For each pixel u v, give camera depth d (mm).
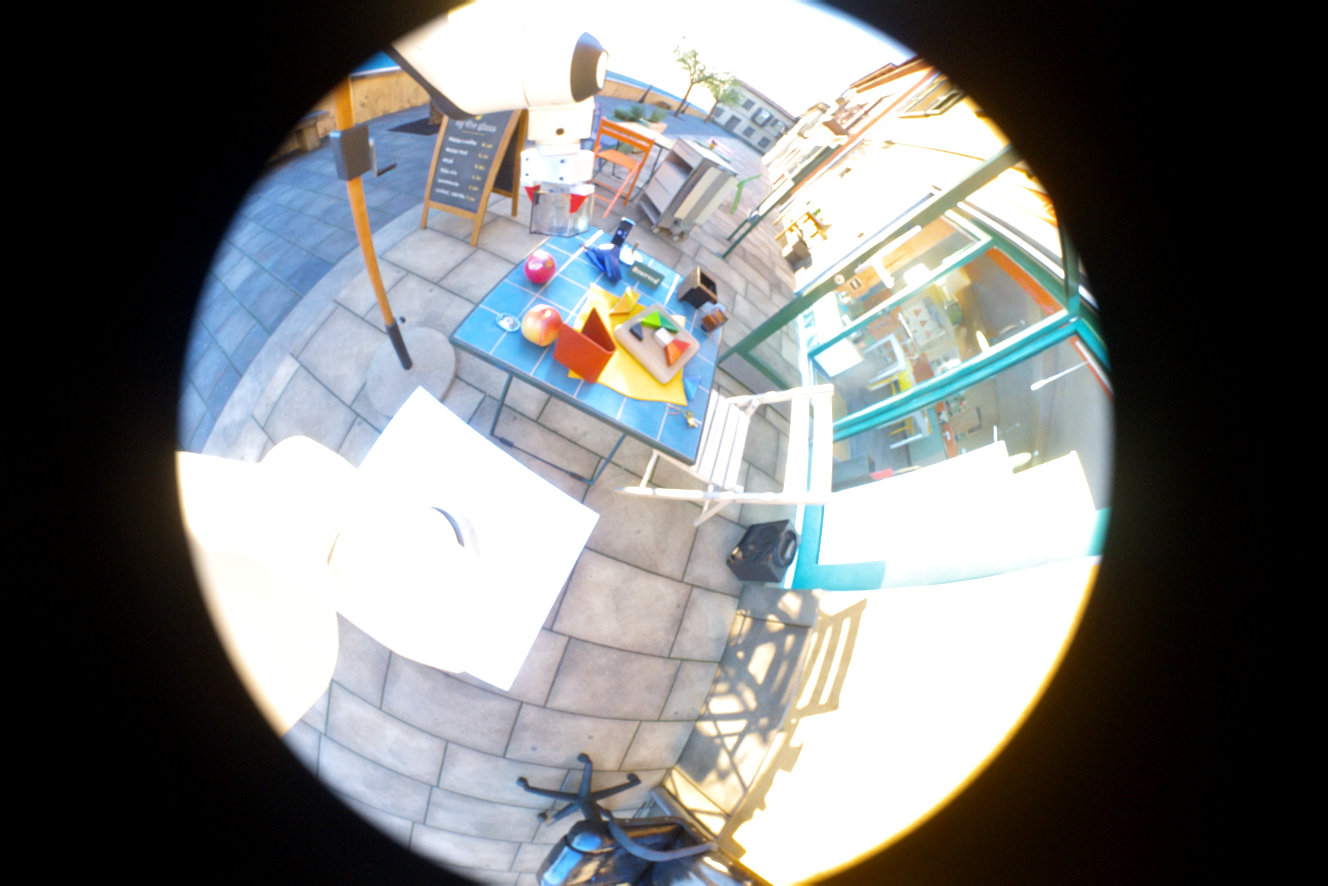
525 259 597
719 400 1102
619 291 696
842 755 414
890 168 1765
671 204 1799
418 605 115
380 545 118
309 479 78
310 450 107
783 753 601
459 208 1073
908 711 353
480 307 510
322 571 52
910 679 434
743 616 1321
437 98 73
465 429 497
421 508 249
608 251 652
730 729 874
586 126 204
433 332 1033
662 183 1757
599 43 74
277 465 55
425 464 440
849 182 2772
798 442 881
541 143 213
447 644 118
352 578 95
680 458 633
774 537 1368
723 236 2727
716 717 990
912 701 368
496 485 498
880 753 311
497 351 505
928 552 887
